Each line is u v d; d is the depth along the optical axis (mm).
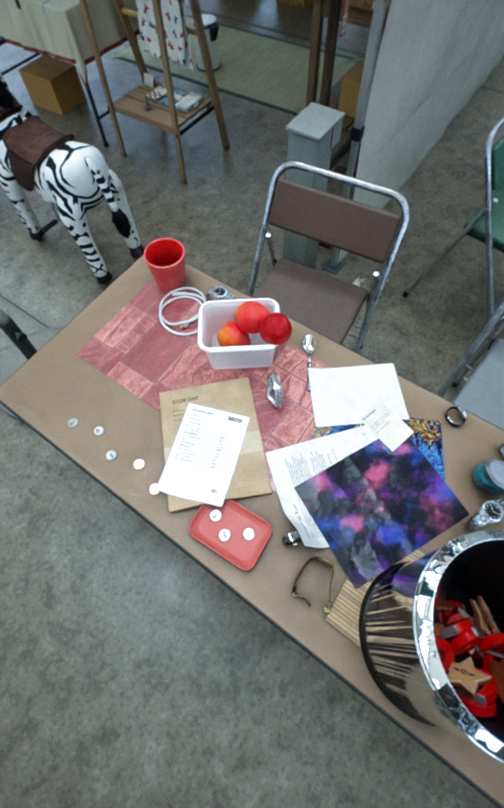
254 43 3307
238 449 888
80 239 1851
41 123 1784
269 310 980
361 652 707
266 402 946
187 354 1019
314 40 2111
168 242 1088
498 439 881
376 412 921
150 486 861
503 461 857
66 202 1715
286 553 788
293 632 725
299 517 813
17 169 1802
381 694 678
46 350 1043
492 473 775
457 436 888
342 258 2108
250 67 3123
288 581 765
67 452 907
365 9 1879
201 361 1007
